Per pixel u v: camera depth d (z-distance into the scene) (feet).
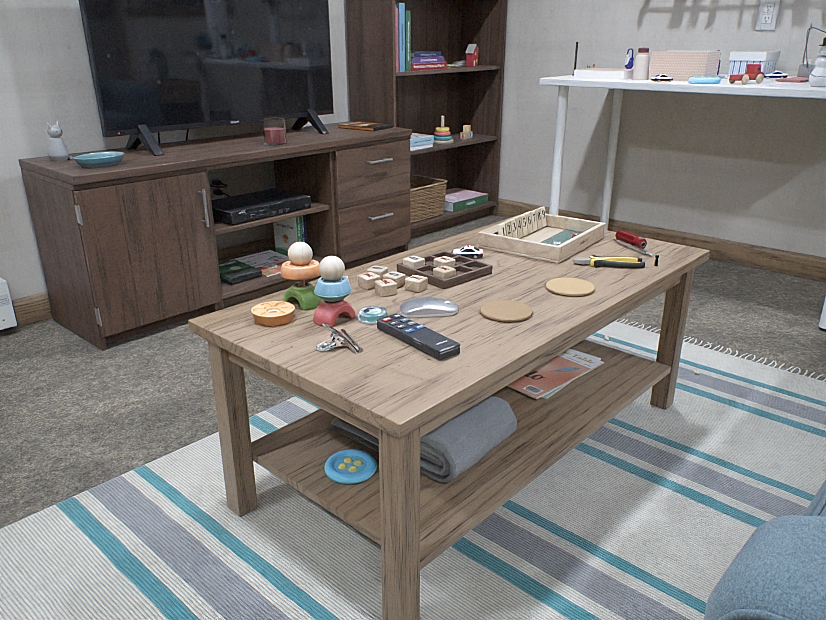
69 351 7.148
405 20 9.692
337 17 9.896
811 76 7.174
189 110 7.935
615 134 10.193
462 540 4.481
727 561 4.323
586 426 4.961
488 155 12.080
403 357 3.759
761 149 9.230
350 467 4.397
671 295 5.682
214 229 7.753
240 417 4.473
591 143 10.835
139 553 4.383
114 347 7.235
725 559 4.339
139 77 7.431
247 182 9.478
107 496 4.914
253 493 4.729
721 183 9.688
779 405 6.100
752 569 1.592
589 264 5.249
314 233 9.358
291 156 8.203
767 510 4.779
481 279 4.935
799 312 8.131
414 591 3.716
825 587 1.503
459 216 11.783
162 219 7.202
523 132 11.611
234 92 8.296
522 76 11.334
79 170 6.687
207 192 7.505
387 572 3.658
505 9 11.082
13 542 4.490
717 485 5.032
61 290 7.458
